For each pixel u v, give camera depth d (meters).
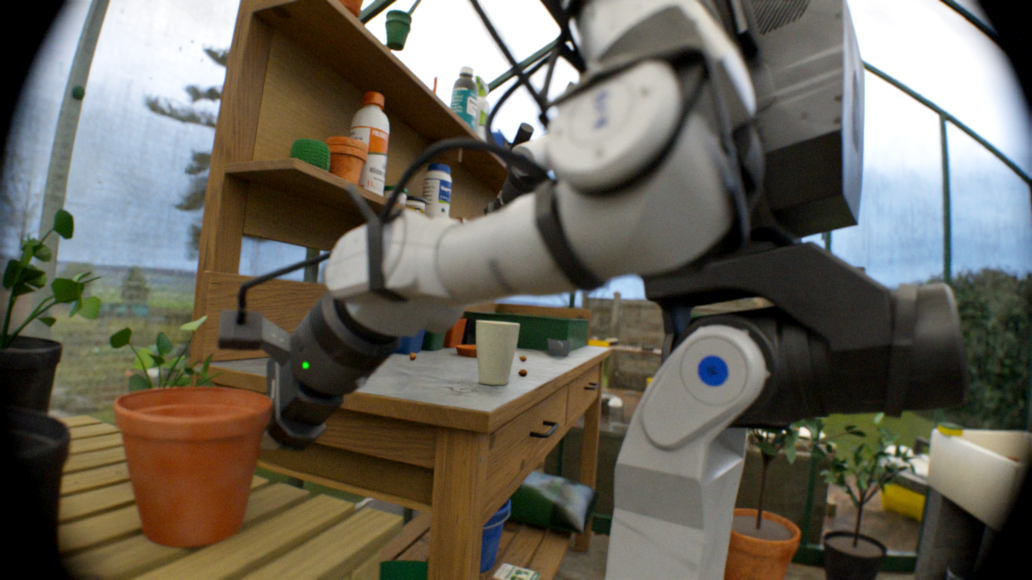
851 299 0.388
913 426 4.901
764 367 0.426
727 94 0.265
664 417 0.469
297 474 0.793
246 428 0.366
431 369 0.956
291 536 0.392
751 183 0.299
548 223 0.270
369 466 0.757
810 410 0.426
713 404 0.438
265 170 0.781
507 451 0.813
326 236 1.090
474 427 0.615
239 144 0.837
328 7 0.811
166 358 5.630
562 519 1.504
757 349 0.428
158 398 0.409
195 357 0.804
